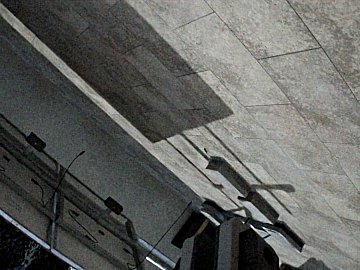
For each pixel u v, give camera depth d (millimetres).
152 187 5912
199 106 2612
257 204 3427
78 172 5380
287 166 2509
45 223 2902
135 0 1960
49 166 3784
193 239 133
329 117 1739
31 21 3344
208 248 134
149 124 3713
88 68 3449
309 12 1283
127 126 4324
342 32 1254
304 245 3876
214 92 2298
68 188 3917
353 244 2918
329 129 1821
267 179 2948
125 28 2313
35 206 2942
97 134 5499
